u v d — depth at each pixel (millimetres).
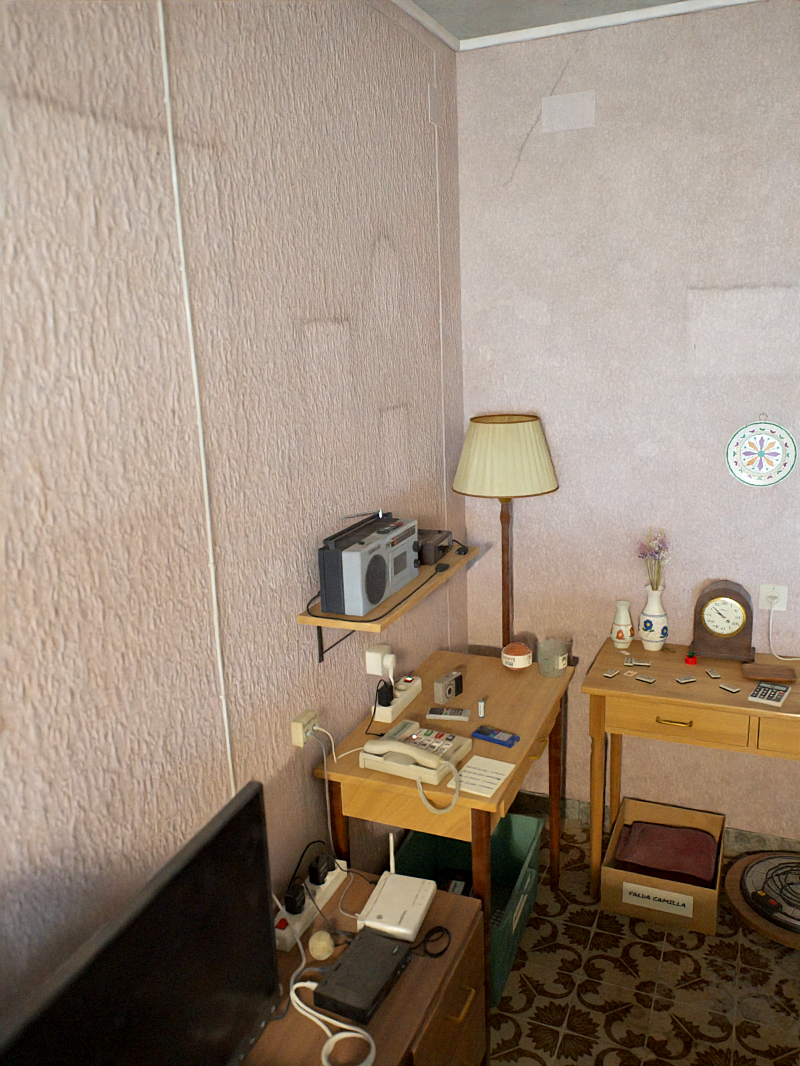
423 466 2612
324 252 1971
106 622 1388
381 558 1979
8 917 1239
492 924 2550
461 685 2400
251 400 1733
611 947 2469
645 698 2427
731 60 2371
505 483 2561
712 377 2579
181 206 1496
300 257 1874
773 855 2775
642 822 2944
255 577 1786
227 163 1611
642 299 2606
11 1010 1254
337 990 1606
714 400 2592
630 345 2651
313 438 1976
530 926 2567
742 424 2577
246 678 1778
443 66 2565
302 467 1938
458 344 2831
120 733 1434
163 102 1438
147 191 1415
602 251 2620
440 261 2638
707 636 2640
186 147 1499
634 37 2451
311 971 1709
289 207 1821
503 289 2766
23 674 1237
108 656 1397
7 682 1212
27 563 1232
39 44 1196
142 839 1503
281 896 1968
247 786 1430
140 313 1417
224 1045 1363
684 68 2420
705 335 2560
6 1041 932
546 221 2664
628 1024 2199
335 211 2007
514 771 1986
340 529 2129
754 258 2461
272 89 1735
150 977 1168
